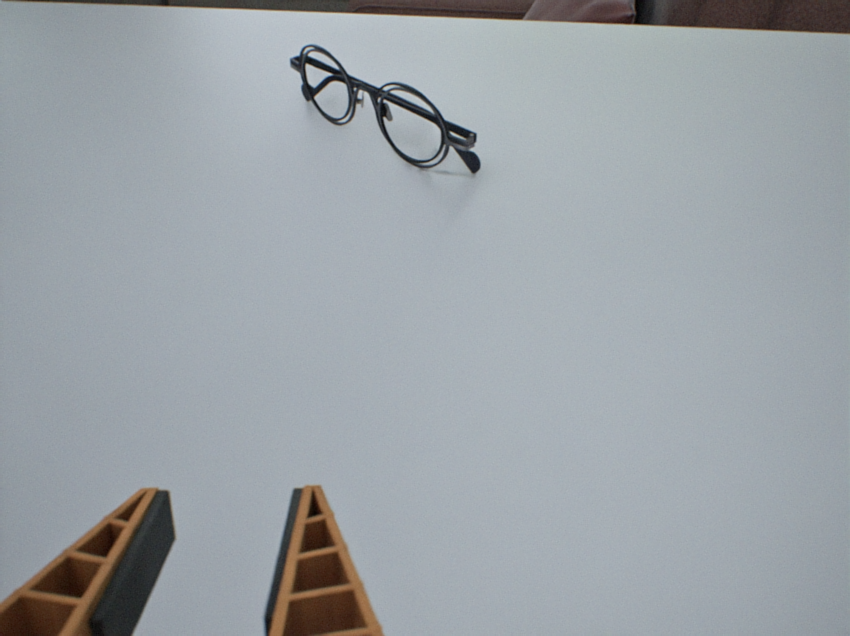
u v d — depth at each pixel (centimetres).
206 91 46.0
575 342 28.7
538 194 36.6
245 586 21.5
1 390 27.4
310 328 29.6
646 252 32.9
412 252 33.2
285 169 38.8
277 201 36.6
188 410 26.5
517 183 37.3
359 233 34.4
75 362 28.5
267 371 27.9
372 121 42.6
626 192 36.5
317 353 28.6
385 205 36.1
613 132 41.1
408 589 21.3
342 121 42.7
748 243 33.2
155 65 49.1
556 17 94.1
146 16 55.9
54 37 53.2
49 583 10.7
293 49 50.6
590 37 51.2
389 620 20.6
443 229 34.5
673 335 28.9
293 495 12.8
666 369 27.5
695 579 21.3
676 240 33.5
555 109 43.3
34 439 25.7
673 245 33.2
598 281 31.5
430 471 24.3
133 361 28.4
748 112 42.5
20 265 33.1
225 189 37.5
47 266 33.0
